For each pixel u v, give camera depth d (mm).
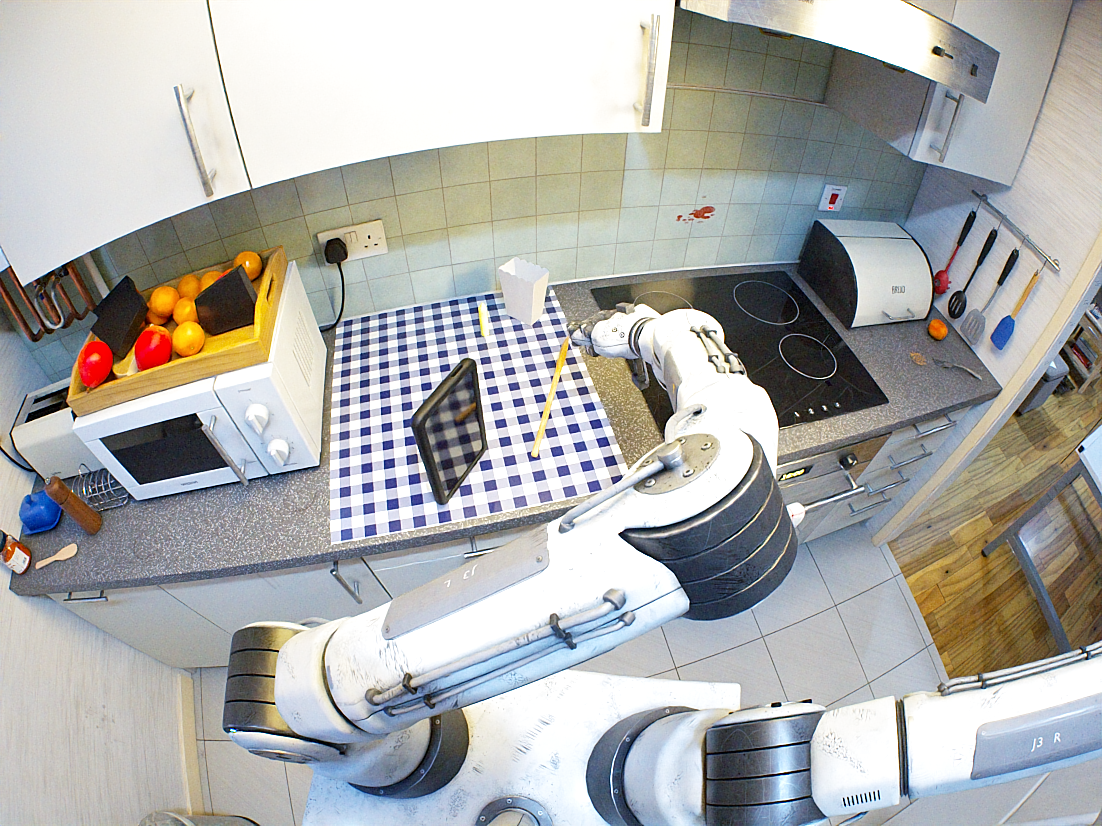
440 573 1054
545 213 1093
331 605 1071
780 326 1172
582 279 1265
